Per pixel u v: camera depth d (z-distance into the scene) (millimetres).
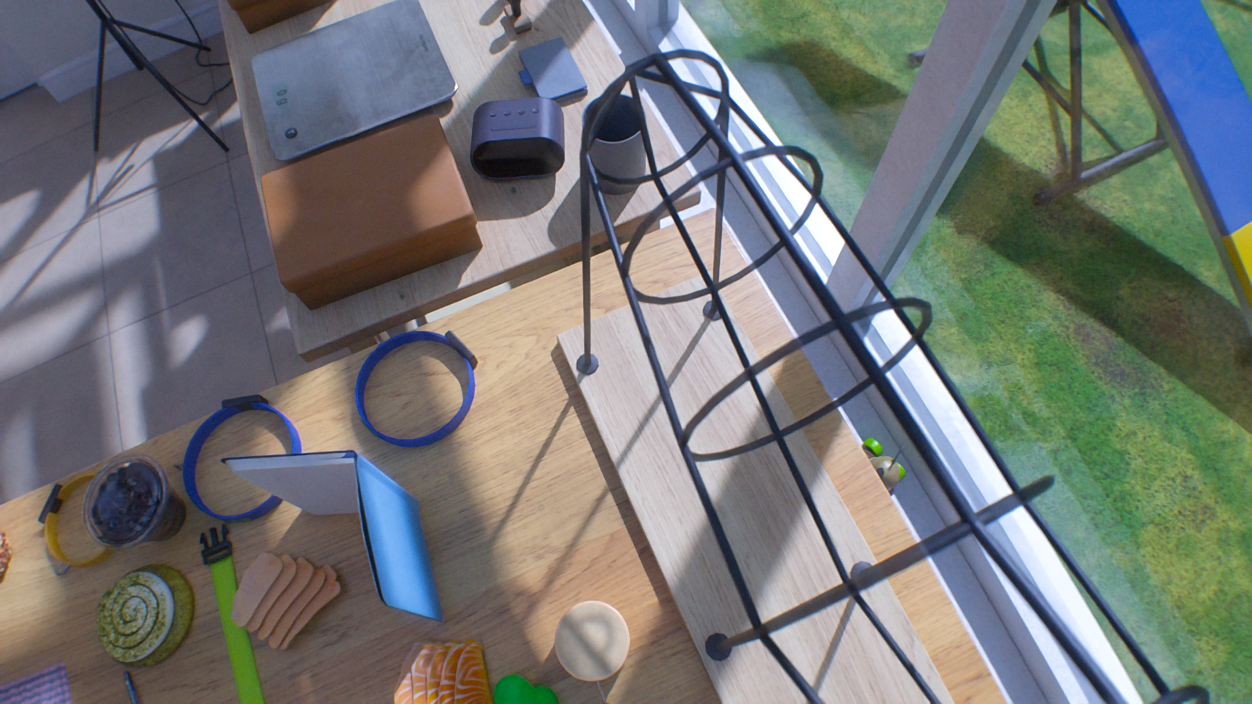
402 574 617
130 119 2270
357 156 887
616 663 635
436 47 1040
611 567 719
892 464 962
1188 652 1422
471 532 741
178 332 1906
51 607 725
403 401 808
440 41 1076
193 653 701
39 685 688
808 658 656
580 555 725
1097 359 1726
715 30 2267
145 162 2181
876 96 2117
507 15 1073
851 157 2025
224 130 2212
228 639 704
